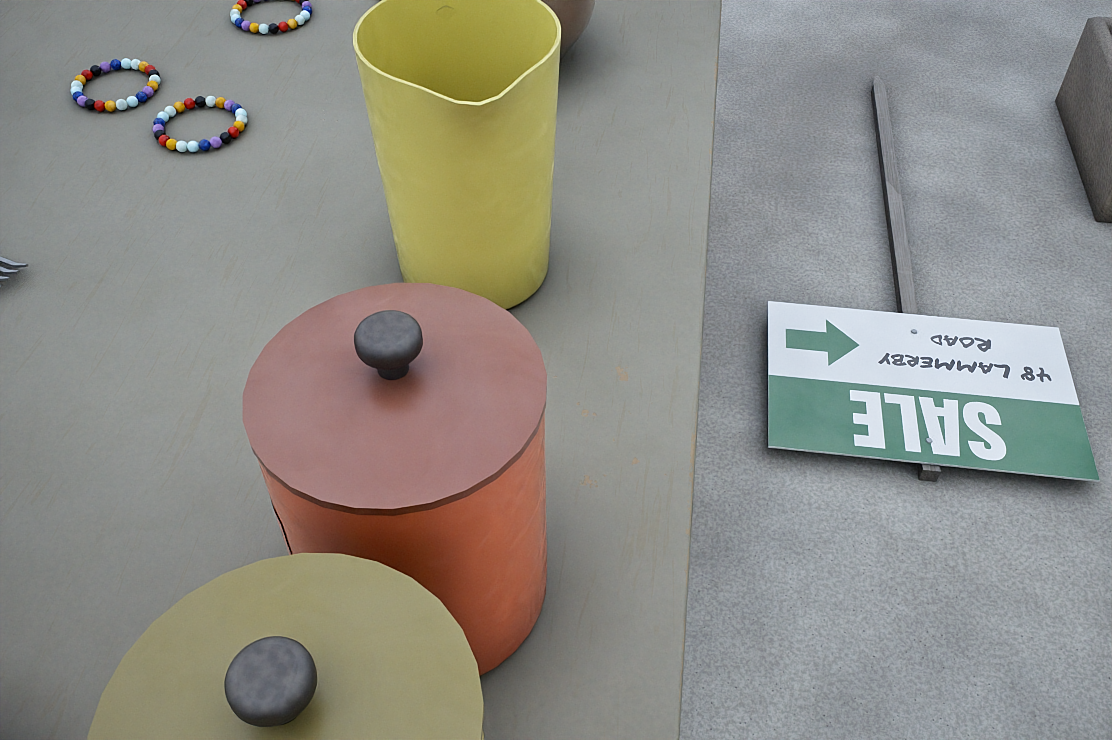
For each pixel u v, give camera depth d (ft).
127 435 1.806
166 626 1.044
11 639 1.542
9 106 2.496
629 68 2.608
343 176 2.307
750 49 7.415
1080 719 4.048
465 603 1.334
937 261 5.870
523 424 1.224
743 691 4.128
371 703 0.966
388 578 1.083
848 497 4.766
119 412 1.842
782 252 5.923
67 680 1.498
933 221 6.110
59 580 1.610
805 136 6.692
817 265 5.848
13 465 1.762
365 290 1.383
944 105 6.931
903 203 6.224
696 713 4.066
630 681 1.496
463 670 1.013
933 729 4.022
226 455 1.776
